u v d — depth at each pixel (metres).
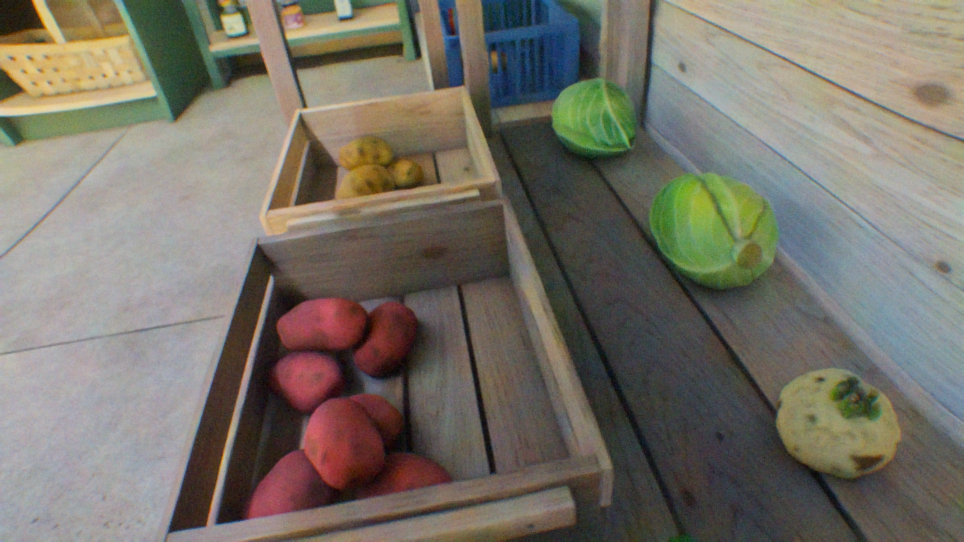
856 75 0.552
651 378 0.558
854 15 0.541
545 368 0.527
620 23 1.110
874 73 0.529
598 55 1.282
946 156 0.472
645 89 1.096
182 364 0.839
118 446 0.721
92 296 1.007
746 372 0.558
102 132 1.743
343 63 2.083
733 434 0.497
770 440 0.488
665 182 0.871
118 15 2.004
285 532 0.339
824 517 0.426
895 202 0.532
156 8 1.719
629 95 1.067
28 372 0.855
